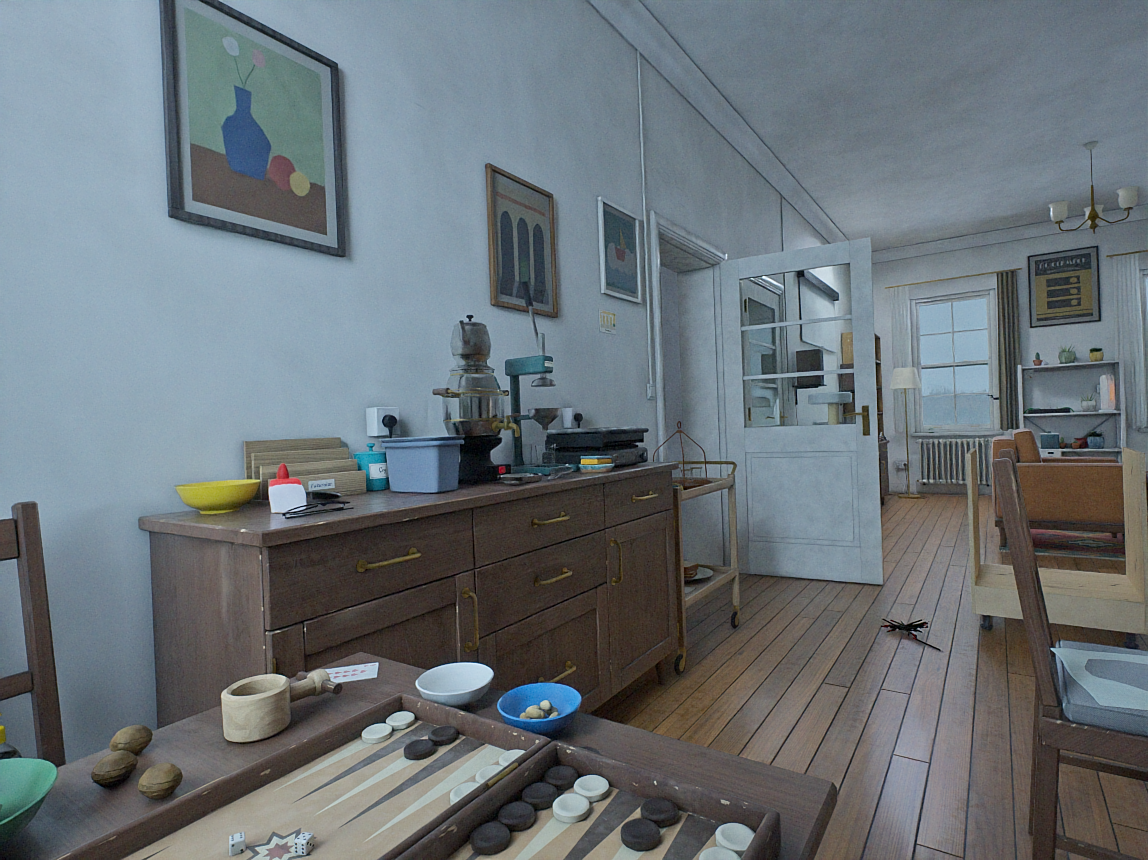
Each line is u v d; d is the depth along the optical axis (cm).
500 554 155.1
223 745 71.7
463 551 144.4
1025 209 645.1
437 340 201.2
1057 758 114.5
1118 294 656.2
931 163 516.3
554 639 173.9
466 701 76.9
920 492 773.6
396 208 188.9
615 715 214.8
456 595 142.4
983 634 278.8
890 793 164.8
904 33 338.0
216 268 144.4
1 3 114.1
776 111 418.6
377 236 182.7
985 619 284.9
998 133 464.9
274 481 128.9
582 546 185.7
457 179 211.0
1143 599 246.2
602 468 200.2
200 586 119.0
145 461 131.2
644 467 216.5
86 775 66.3
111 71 128.2
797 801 57.1
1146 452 655.0
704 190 394.7
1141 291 658.4
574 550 182.1
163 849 52.6
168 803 55.2
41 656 105.0
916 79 385.1
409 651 131.3
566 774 60.3
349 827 54.6
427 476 153.0
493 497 150.6
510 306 228.9
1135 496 255.6
